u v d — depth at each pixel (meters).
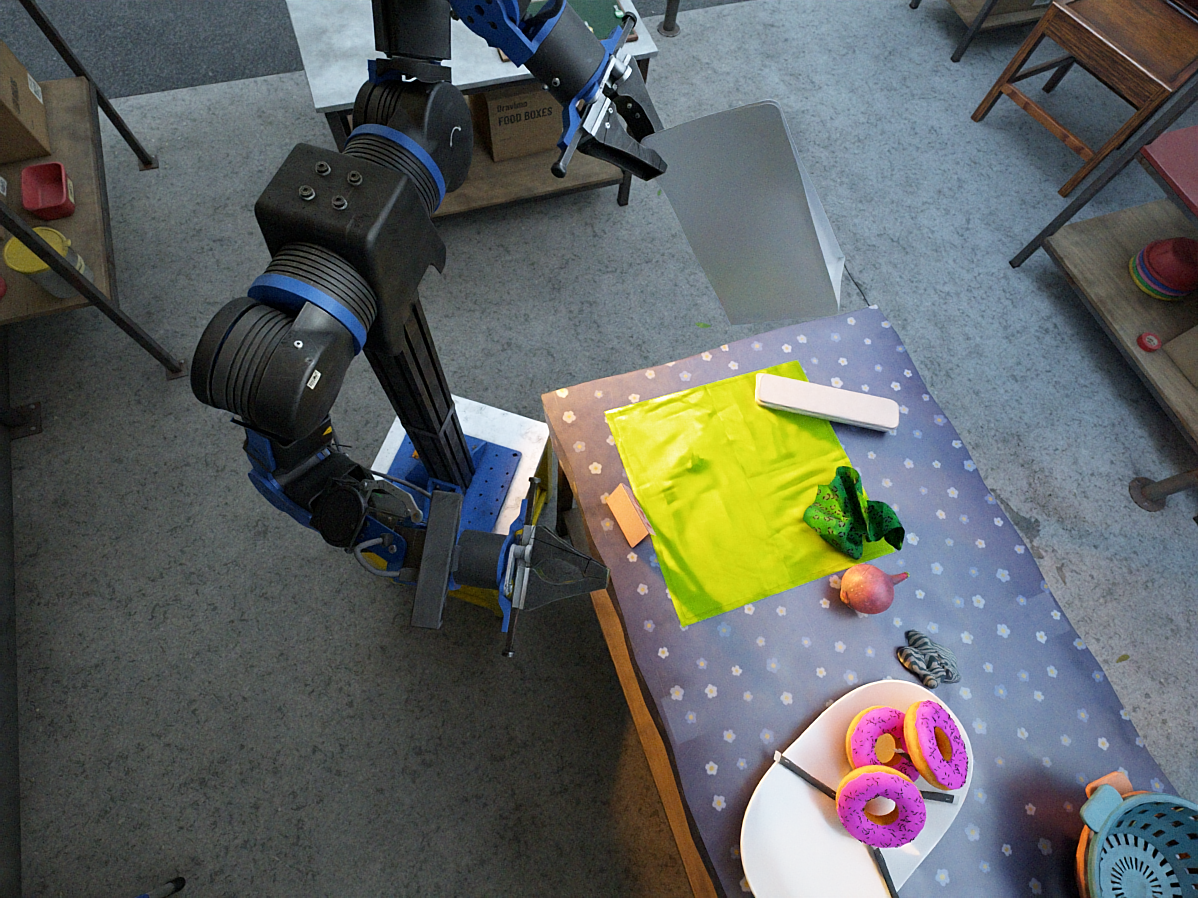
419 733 1.492
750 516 0.963
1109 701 0.902
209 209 2.018
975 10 2.533
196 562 1.599
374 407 1.804
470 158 0.691
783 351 1.085
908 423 1.051
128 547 1.599
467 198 1.947
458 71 1.563
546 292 2.006
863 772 0.770
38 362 1.769
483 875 1.396
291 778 1.435
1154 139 1.720
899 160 2.371
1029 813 0.837
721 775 0.822
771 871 0.761
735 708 0.855
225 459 1.708
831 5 2.695
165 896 1.335
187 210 2.009
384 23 0.587
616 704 1.554
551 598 0.600
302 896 1.354
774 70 2.506
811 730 0.835
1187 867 0.793
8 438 1.670
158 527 1.624
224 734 1.458
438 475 1.139
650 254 2.101
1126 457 1.953
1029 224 2.300
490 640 1.586
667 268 2.084
